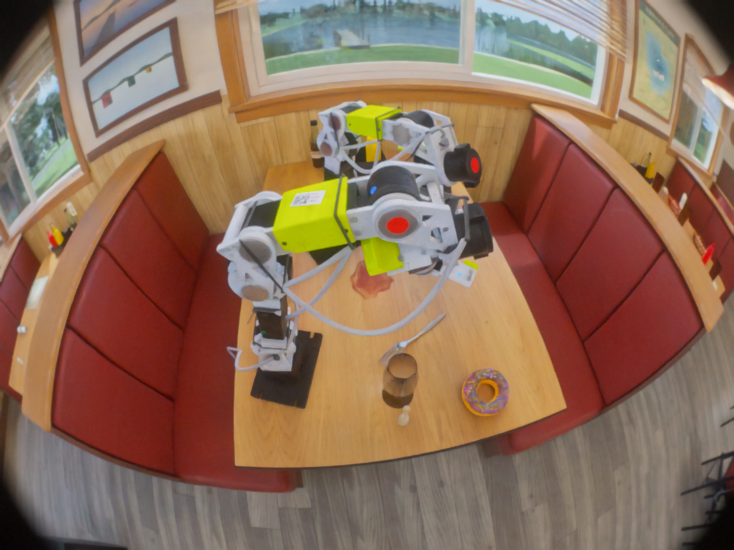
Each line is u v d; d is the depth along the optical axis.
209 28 0.643
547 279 1.132
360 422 0.560
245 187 1.246
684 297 0.439
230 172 1.168
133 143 0.905
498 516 0.899
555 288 1.101
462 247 0.290
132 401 0.612
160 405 0.739
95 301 0.556
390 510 0.978
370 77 1.007
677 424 0.862
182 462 0.704
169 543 0.701
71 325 0.444
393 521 0.943
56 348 0.349
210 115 0.941
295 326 0.505
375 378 0.619
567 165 0.926
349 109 0.529
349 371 0.631
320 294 0.363
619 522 0.618
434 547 0.840
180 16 0.542
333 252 0.835
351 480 1.073
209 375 0.917
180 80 0.762
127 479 0.898
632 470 0.826
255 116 0.987
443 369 0.625
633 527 0.526
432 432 0.540
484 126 1.151
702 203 0.961
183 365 0.935
